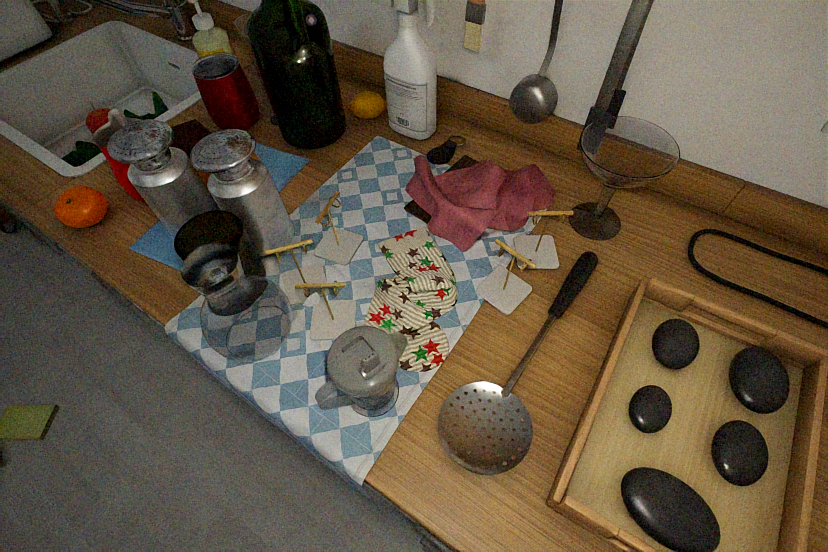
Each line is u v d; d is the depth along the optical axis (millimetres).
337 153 777
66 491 1311
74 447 1384
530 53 675
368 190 720
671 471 457
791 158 573
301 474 1315
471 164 736
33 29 1004
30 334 1625
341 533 1223
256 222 590
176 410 1441
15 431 1401
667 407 476
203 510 1269
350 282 616
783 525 423
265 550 1206
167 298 613
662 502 418
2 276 1786
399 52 677
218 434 1391
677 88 592
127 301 803
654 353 520
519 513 447
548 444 484
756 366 493
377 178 736
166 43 1015
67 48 1029
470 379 530
